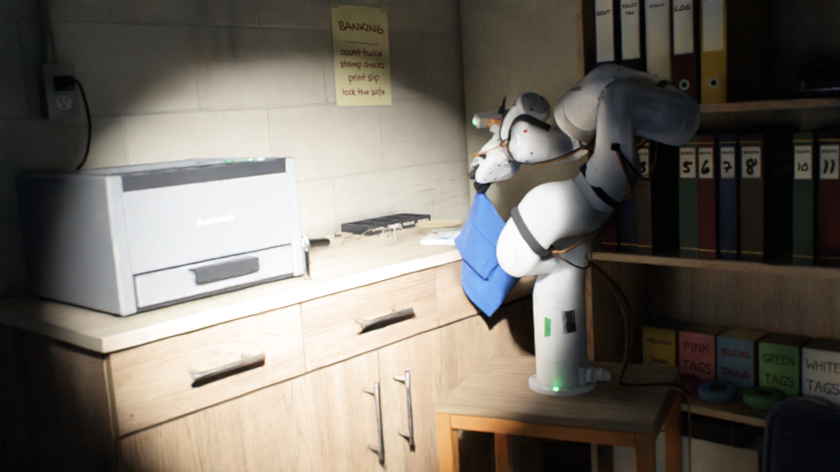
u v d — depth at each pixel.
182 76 2.015
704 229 1.988
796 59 2.062
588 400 1.496
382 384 1.849
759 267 1.897
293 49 2.255
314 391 1.706
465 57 2.756
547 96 2.568
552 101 2.558
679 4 1.945
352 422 1.788
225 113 2.108
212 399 1.528
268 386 1.631
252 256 1.645
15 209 1.746
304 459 1.696
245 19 2.138
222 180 1.600
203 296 1.591
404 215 2.527
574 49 2.481
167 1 1.975
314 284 1.677
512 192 2.709
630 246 2.134
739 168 1.932
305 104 2.294
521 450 2.252
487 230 1.938
